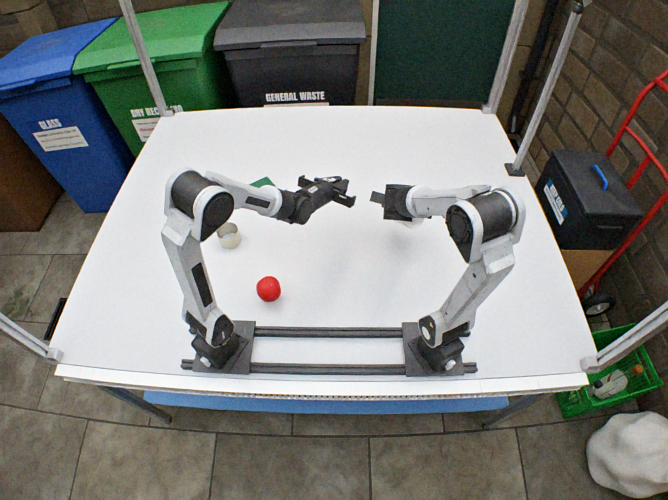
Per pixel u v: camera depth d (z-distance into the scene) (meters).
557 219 1.326
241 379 0.779
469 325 0.663
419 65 2.210
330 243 0.997
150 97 1.487
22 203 1.917
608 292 1.648
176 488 1.268
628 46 1.355
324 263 0.958
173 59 1.312
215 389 0.765
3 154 1.718
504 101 2.360
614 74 1.483
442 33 2.028
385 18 1.971
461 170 1.171
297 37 1.314
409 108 1.401
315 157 1.221
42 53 1.408
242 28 1.333
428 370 0.748
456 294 0.560
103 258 0.985
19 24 1.675
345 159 1.211
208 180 0.514
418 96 2.396
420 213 0.594
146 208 1.100
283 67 1.443
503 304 0.870
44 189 2.107
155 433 1.397
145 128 1.629
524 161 2.389
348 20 1.342
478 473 1.282
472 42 2.060
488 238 0.481
